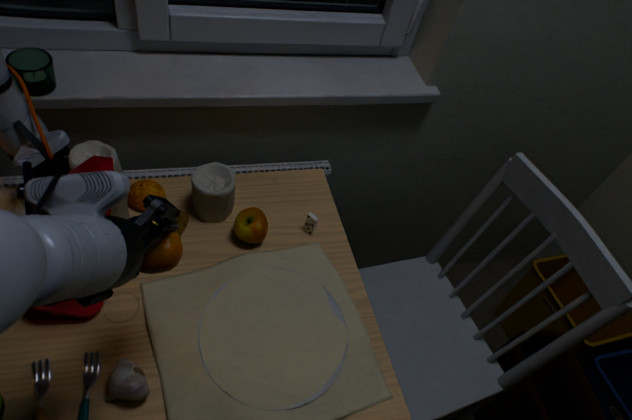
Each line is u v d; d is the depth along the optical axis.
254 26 0.997
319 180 1.093
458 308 1.277
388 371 0.831
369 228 1.567
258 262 0.897
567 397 1.386
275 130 1.110
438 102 1.175
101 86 0.913
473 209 1.187
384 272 1.306
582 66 1.203
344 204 1.421
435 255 1.327
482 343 1.223
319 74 1.072
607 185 1.698
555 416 1.431
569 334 0.981
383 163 1.311
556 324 1.541
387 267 1.318
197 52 1.038
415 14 1.064
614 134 1.486
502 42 1.074
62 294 0.354
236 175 1.055
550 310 1.555
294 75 1.052
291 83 1.031
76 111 0.939
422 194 1.484
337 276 0.909
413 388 1.113
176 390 0.741
